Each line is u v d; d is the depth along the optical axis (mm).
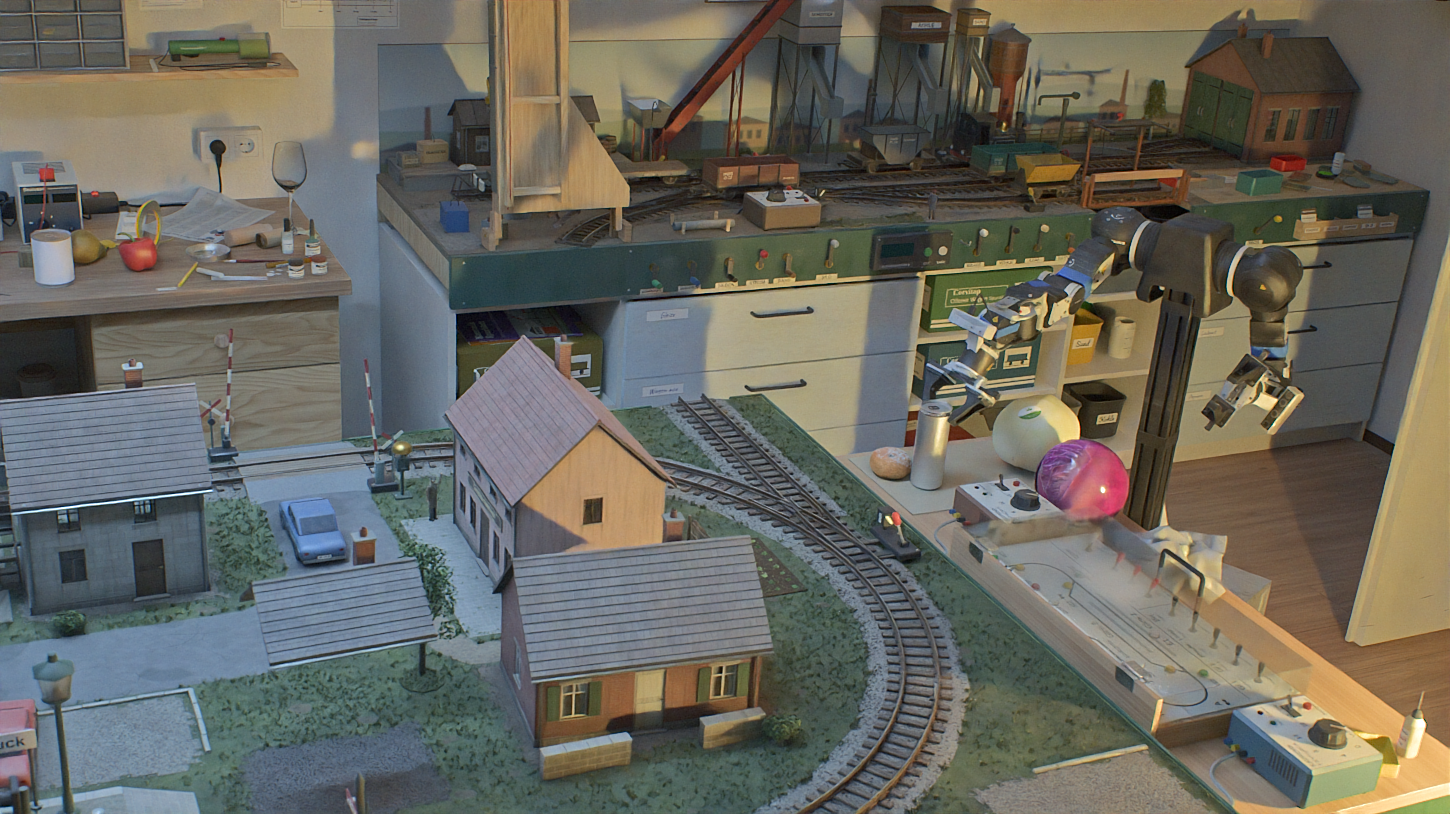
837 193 4601
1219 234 3181
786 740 2230
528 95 3891
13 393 4372
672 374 4329
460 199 4335
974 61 4959
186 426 2425
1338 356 5279
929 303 4641
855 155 4812
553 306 4436
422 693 2282
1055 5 5178
